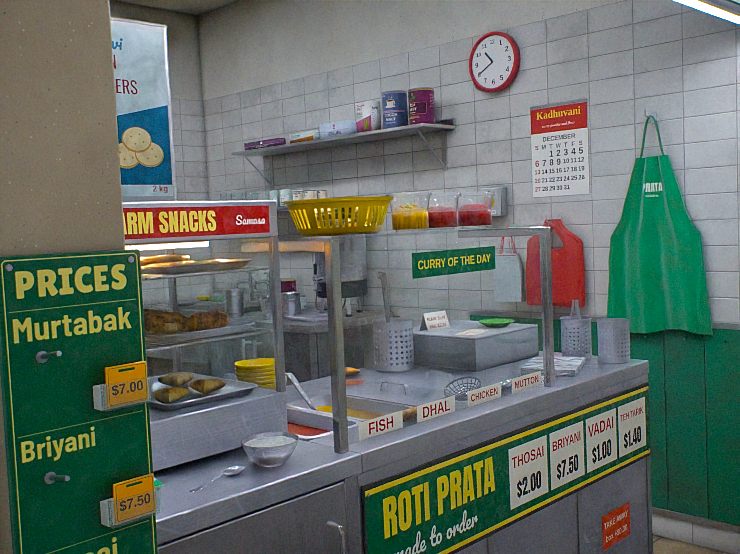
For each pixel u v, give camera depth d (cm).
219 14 524.1
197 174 541.3
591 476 222.9
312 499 151.2
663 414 337.2
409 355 247.2
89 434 95.0
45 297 91.1
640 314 336.8
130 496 96.3
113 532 97.3
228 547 137.9
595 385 224.4
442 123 404.6
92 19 96.0
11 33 89.4
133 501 96.6
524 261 378.7
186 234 153.2
